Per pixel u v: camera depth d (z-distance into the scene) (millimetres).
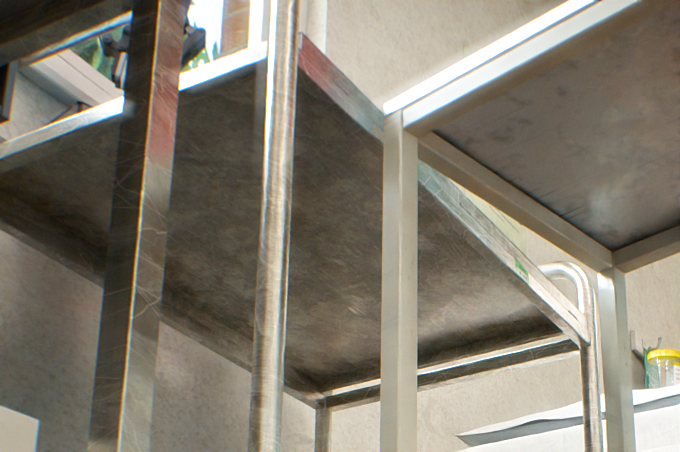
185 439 1633
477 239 1366
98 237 1413
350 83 1164
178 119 1210
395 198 1127
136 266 885
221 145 1253
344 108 1142
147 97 937
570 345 1648
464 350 1702
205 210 1366
